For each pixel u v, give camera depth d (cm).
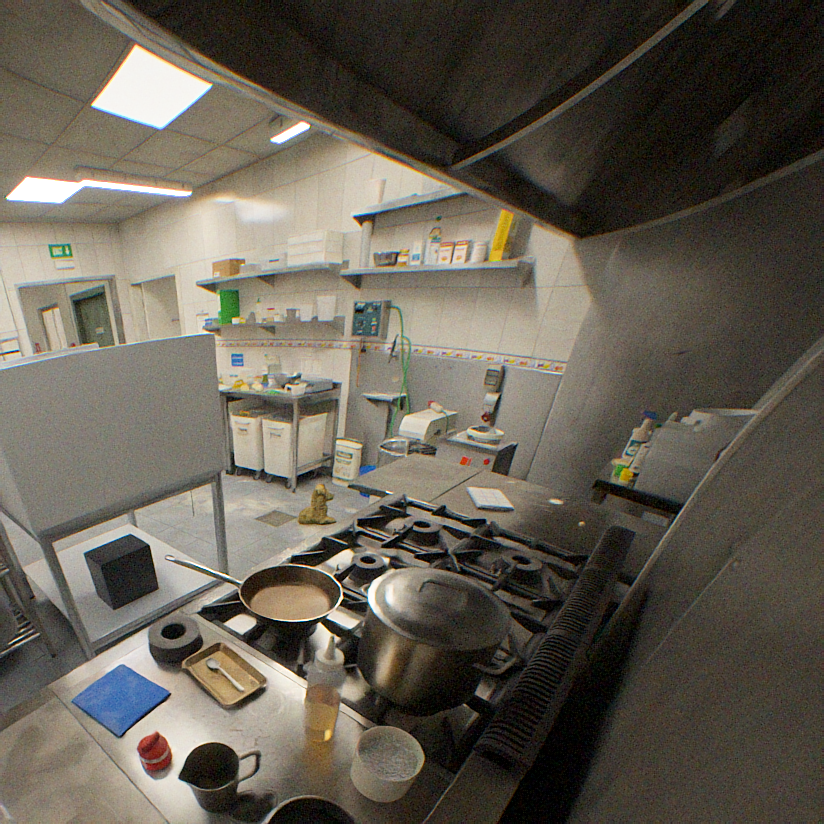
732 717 29.7
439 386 297.4
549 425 256.9
